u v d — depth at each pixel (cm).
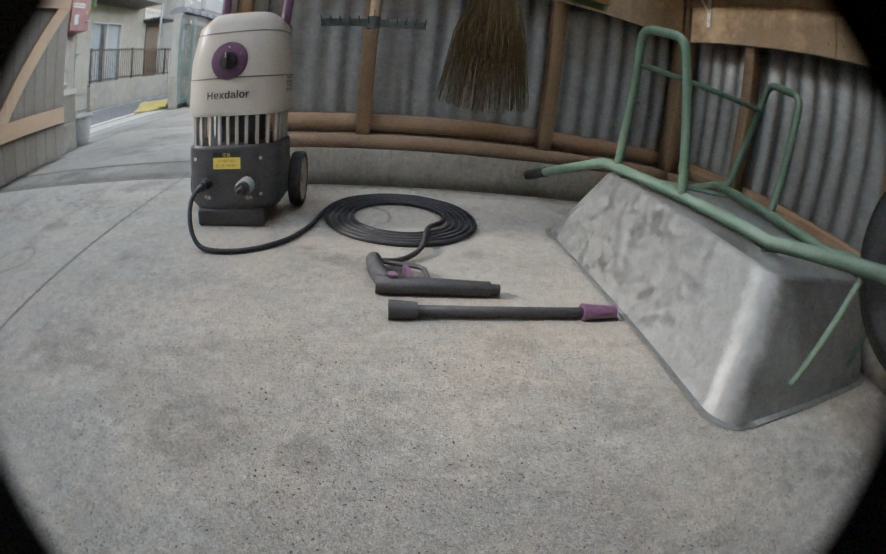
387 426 47.5
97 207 104.5
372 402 50.8
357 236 95.8
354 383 53.6
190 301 65.6
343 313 68.4
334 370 55.4
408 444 45.3
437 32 127.4
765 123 100.7
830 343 52.4
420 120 137.8
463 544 34.0
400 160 137.1
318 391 51.3
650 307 70.9
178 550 27.4
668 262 70.8
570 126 146.3
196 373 50.2
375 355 59.5
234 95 83.7
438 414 50.2
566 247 103.8
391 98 136.9
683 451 45.0
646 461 43.9
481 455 44.7
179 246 84.6
